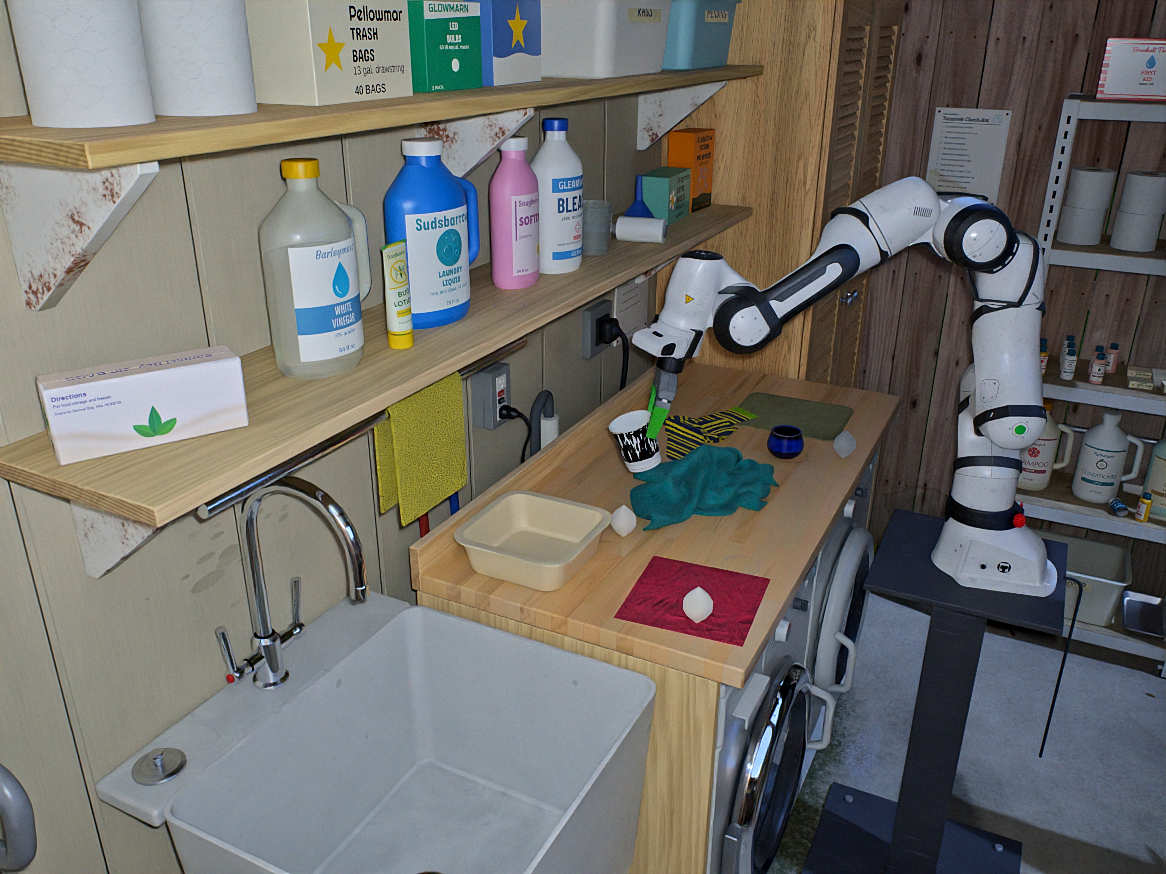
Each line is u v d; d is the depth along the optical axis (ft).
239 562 4.681
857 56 8.052
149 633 4.261
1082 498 9.524
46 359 3.580
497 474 6.822
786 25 7.522
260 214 4.390
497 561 5.293
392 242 4.655
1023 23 9.042
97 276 3.706
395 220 4.603
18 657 3.704
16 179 3.237
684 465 6.287
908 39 9.526
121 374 3.371
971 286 5.373
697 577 5.411
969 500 5.800
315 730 4.788
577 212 5.851
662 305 8.851
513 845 5.107
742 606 5.146
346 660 4.936
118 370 3.407
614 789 4.455
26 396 3.536
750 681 5.358
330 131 3.440
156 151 2.813
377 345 4.591
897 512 6.736
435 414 4.684
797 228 8.040
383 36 4.042
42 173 3.167
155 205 3.881
